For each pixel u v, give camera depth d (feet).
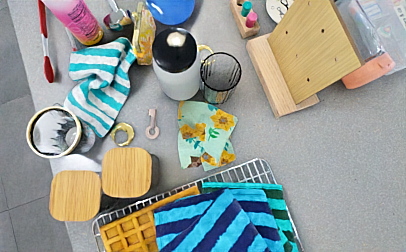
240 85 1.587
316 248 1.430
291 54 1.378
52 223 4.319
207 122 1.485
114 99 1.559
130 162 1.203
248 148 1.523
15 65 4.785
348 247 1.430
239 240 1.134
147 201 1.476
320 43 1.147
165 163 1.511
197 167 1.506
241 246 1.126
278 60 1.518
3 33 4.892
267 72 1.517
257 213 1.263
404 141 1.525
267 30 1.646
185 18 1.610
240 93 1.578
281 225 1.331
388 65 1.315
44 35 1.584
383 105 1.561
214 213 1.191
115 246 1.333
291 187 1.485
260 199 1.289
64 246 4.258
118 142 1.533
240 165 1.449
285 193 1.479
